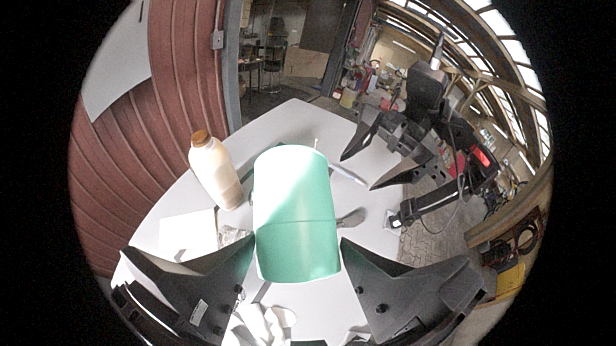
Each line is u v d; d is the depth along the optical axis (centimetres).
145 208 45.2
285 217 8.1
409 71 10.5
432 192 31.9
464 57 139.9
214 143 25.1
